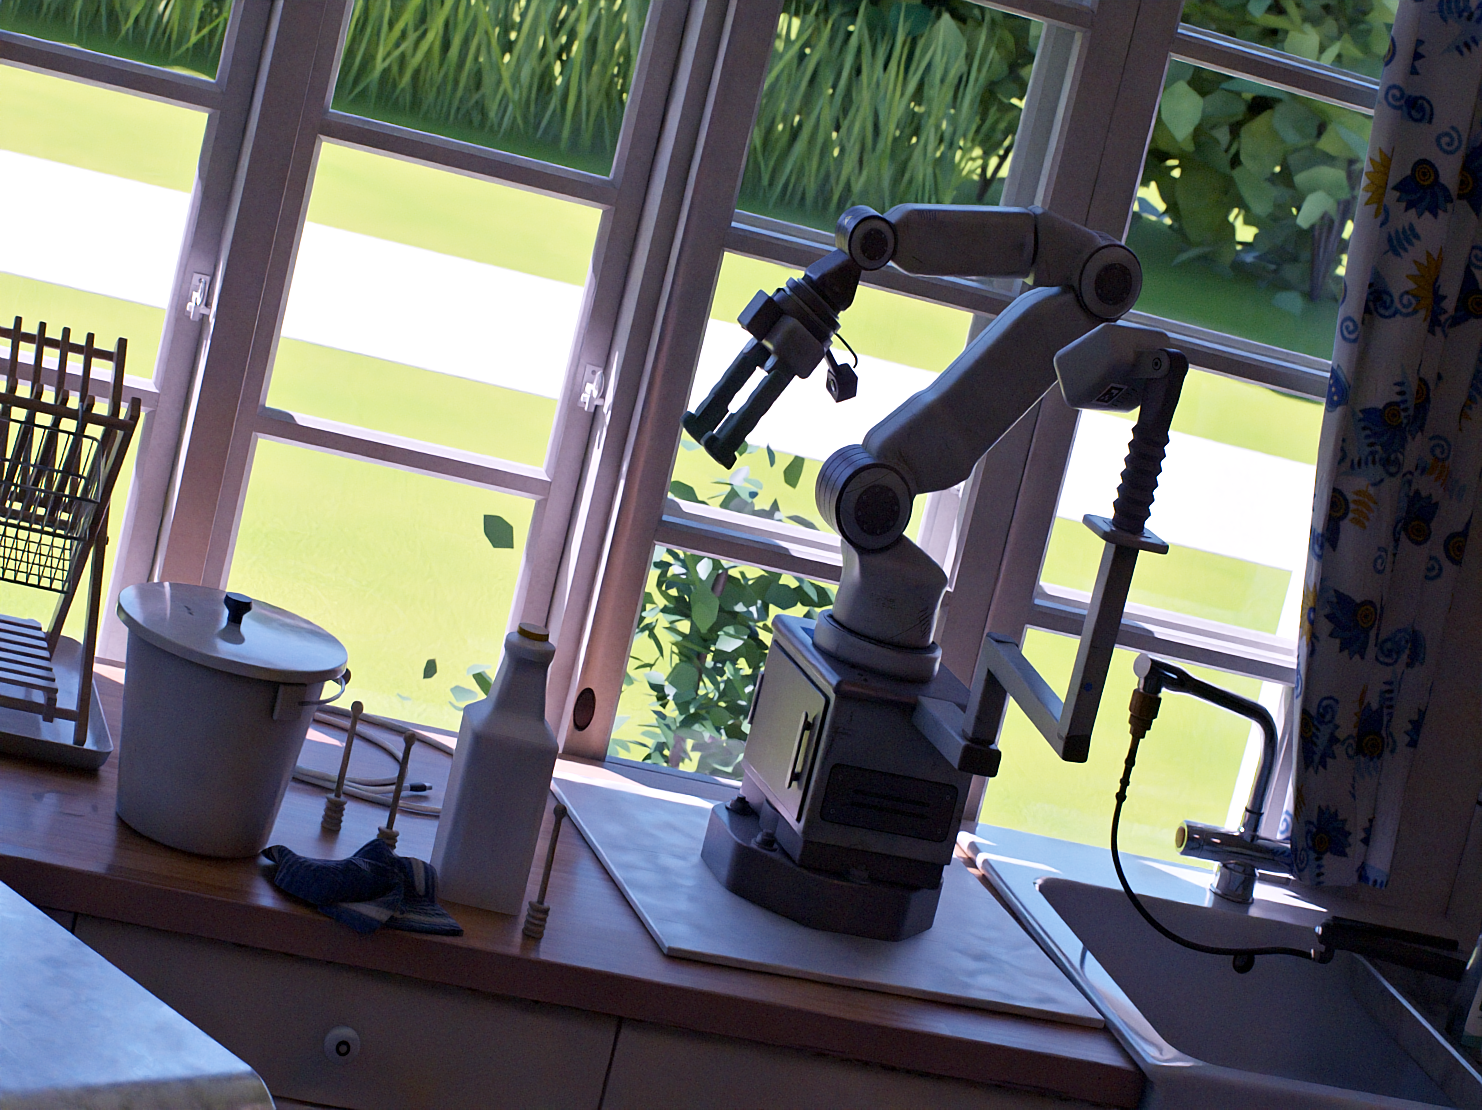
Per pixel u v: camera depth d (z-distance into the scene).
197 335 4.021
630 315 4.084
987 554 4.203
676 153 4.045
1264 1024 4.248
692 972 3.596
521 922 3.591
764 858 3.794
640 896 3.724
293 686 3.473
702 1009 3.563
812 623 3.912
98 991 2.734
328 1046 3.469
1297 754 4.240
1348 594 4.216
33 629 3.830
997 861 4.149
